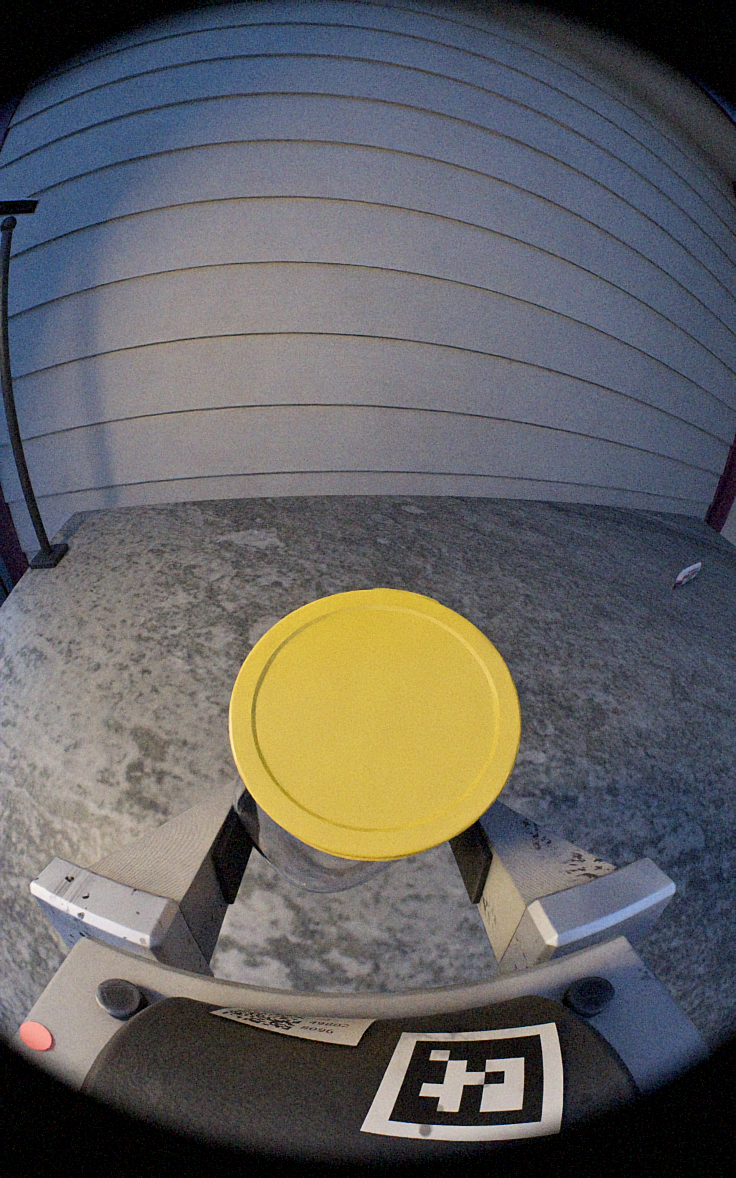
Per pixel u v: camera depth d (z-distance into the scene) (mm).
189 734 293
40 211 262
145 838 55
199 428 685
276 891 193
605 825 234
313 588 485
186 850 55
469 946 161
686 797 237
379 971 146
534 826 65
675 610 509
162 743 280
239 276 521
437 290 607
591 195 446
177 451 697
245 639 400
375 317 622
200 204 402
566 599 510
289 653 58
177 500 763
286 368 654
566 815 248
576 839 227
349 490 846
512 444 853
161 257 446
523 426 832
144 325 522
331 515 655
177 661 360
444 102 294
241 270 515
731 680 368
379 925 178
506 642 429
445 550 591
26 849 152
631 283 600
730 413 905
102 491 700
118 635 375
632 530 767
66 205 285
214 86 195
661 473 1008
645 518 856
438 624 62
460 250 551
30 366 472
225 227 447
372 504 705
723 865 157
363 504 702
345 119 323
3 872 122
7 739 227
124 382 578
